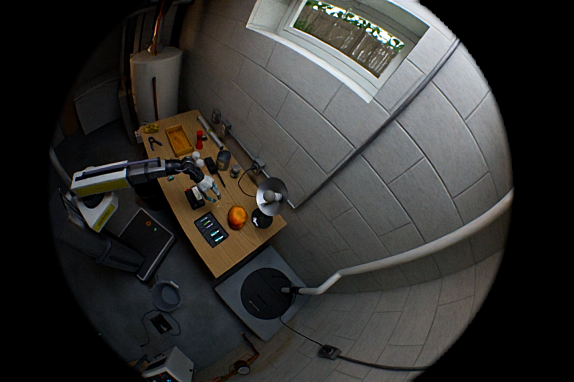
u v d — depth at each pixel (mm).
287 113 784
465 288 301
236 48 776
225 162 1127
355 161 655
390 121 466
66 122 975
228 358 1012
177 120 1277
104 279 927
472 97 210
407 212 565
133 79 856
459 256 406
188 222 928
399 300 628
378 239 722
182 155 1134
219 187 1132
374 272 818
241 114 1031
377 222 693
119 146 1702
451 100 283
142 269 1070
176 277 1364
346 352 540
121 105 1232
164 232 1334
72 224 306
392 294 714
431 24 165
